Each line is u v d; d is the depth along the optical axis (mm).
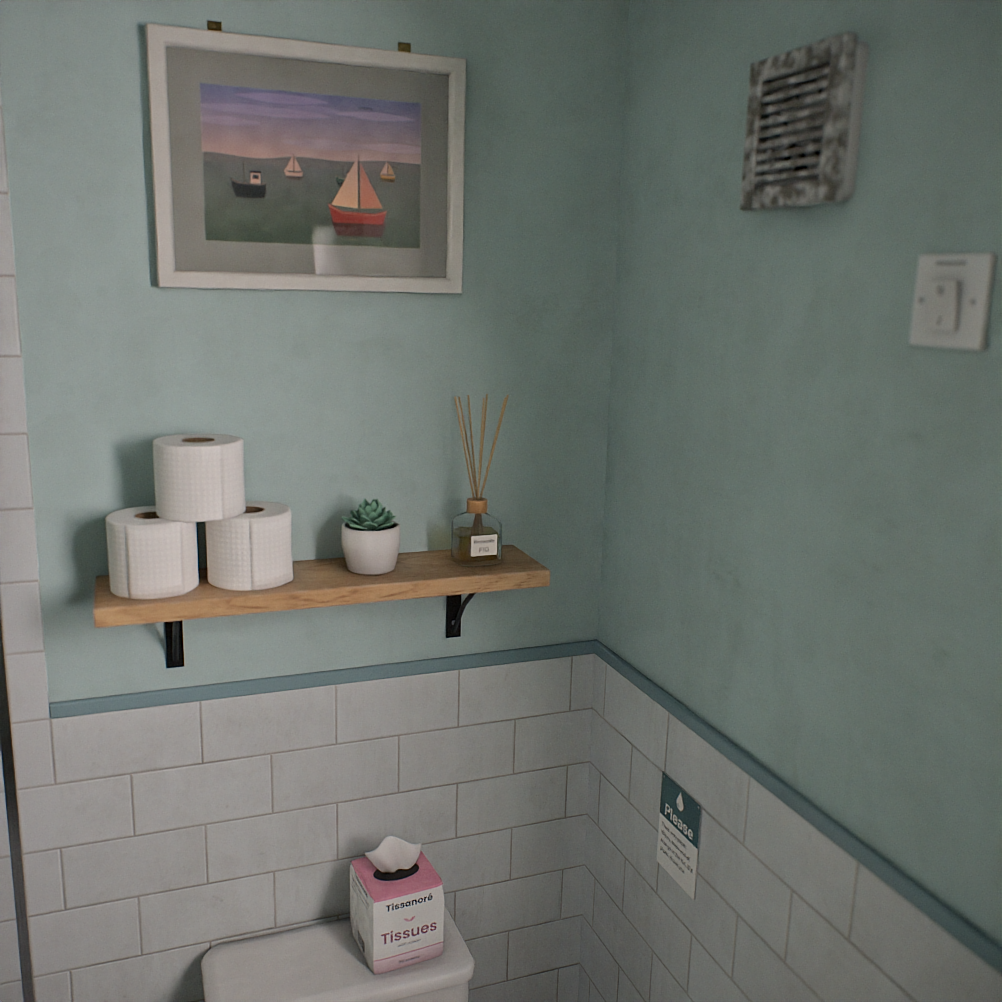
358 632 1501
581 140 1462
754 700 1243
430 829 1610
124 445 1324
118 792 1413
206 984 1422
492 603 1572
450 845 1630
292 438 1403
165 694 1404
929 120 929
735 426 1250
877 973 1047
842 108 998
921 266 936
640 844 1535
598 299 1527
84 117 1226
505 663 1592
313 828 1535
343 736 1520
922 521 964
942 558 943
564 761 1676
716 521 1302
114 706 1382
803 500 1132
